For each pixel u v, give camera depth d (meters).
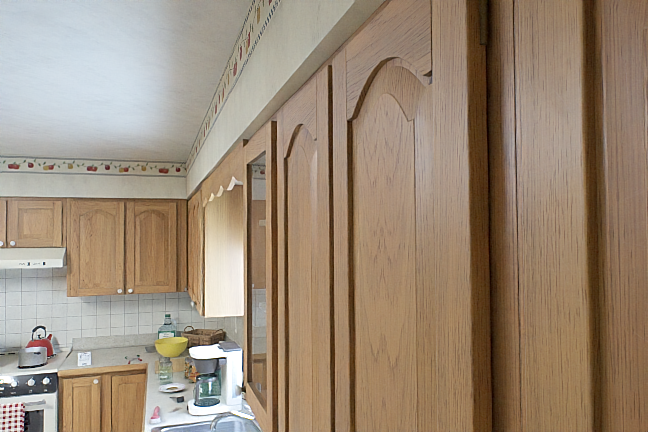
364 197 0.613
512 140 0.388
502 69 0.399
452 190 0.429
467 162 0.408
